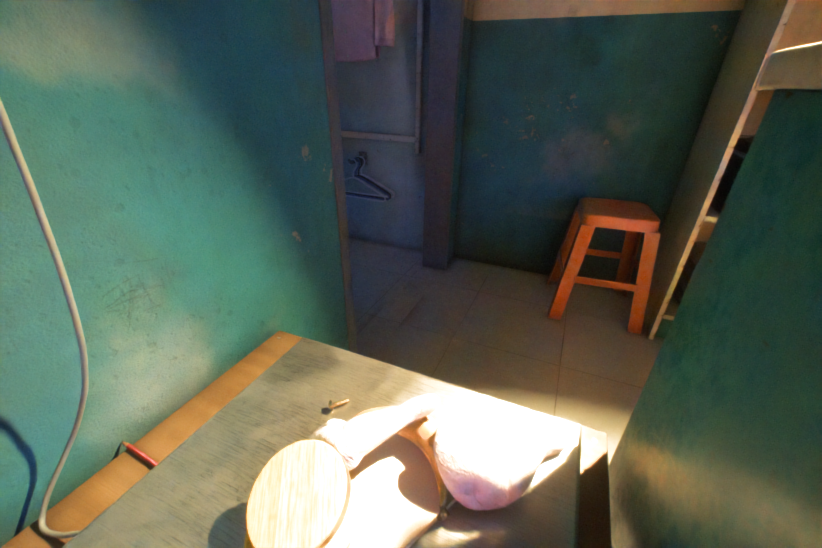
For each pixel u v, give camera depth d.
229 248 0.641
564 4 1.406
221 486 0.394
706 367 0.333
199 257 0.591
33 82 0.374
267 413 0.481
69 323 0.446
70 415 0.468
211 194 0.587
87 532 0.352
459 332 1.462
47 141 0.393
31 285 0.406
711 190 1.155
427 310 1.599
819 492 0.185
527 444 0.413
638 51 1.381
